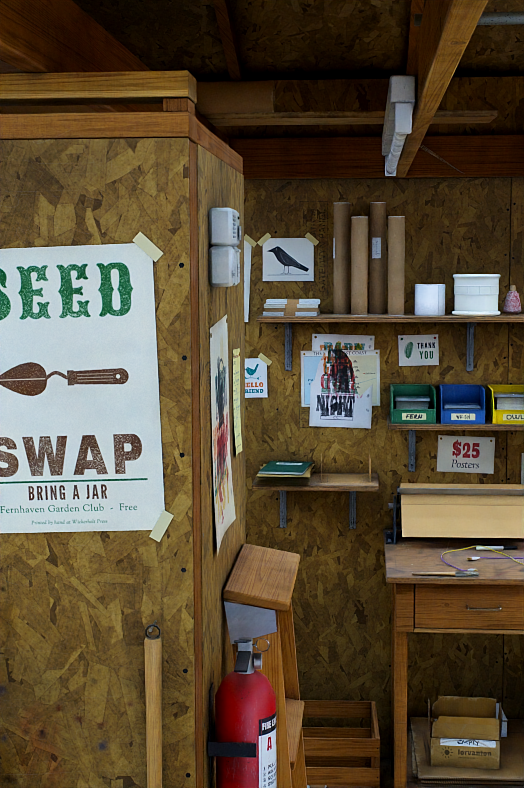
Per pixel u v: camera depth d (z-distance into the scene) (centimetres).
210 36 420.8
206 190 208.8
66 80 188.6
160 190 188.8
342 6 401.5
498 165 431.3
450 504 424.6
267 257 444.6
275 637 234.7
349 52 428.5
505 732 428.4
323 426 449.3
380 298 431.7
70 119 189.2
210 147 215.5
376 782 410.4
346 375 446.9
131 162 188.7
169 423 192.6
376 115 375.9
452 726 400.8
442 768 402.7
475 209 437.2
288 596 235.8
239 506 265.9
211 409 215.4
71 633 197.5
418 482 449.2
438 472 448.3
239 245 263.6
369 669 458.1
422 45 218.0
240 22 412.0
